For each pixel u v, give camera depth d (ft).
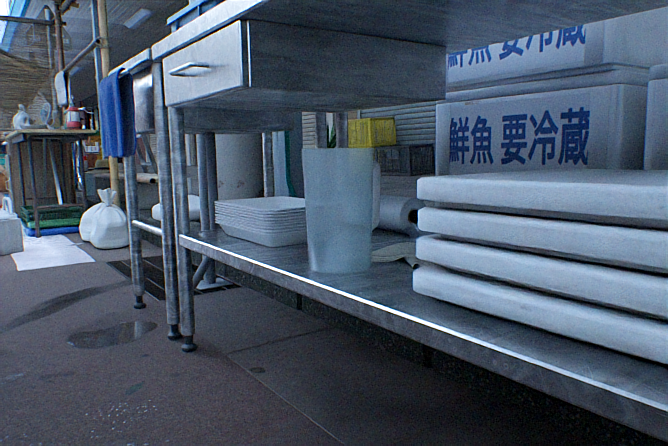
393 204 4.221
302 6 2.812
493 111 4.600
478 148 4.769
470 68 4.755
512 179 2.170
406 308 2.248
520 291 1.970
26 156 14.202
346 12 2.949
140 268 5.915
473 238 2.093
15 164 14.076
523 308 1.890
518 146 4.430
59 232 11.735
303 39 3.254
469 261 2.125
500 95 4.528
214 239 4.168
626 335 1.600
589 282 1.699
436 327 2.021
